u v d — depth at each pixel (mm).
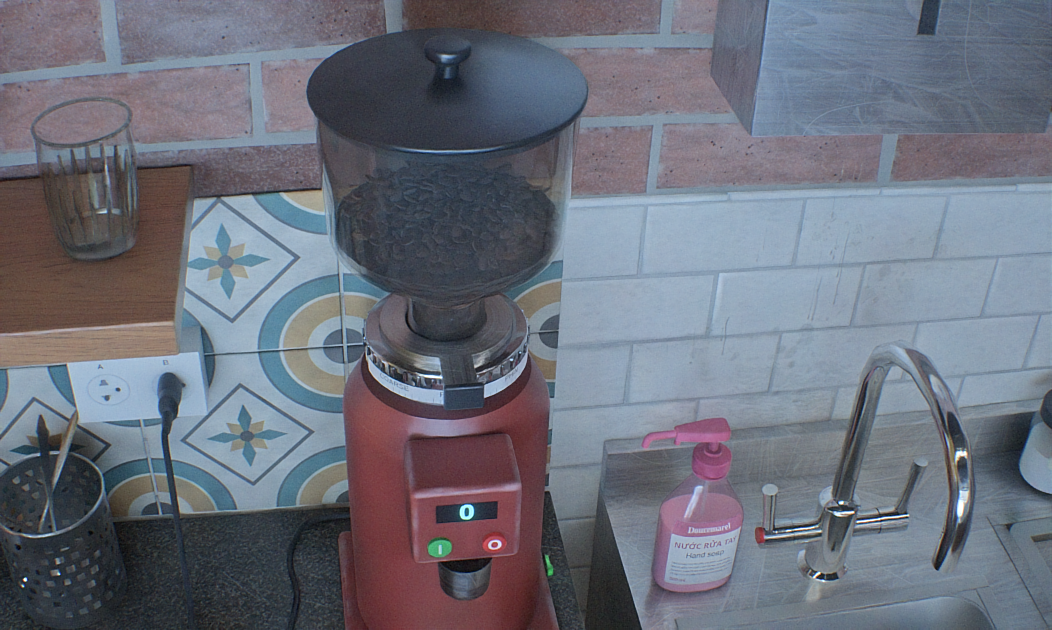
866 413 1114
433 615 1051
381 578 1050
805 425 1325
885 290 1243
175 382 1100
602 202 1128
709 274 1198
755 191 1152
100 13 946
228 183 1056
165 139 1020
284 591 1191
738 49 987
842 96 966
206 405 1138
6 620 1133
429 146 779
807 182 1154
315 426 1220
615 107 1074
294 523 1264
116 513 1246
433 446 935
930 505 1319
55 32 946
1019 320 1301
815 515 1205
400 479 966
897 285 1242
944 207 1196
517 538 940
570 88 850
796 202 1163
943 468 1367
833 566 1218
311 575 1210
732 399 1296
